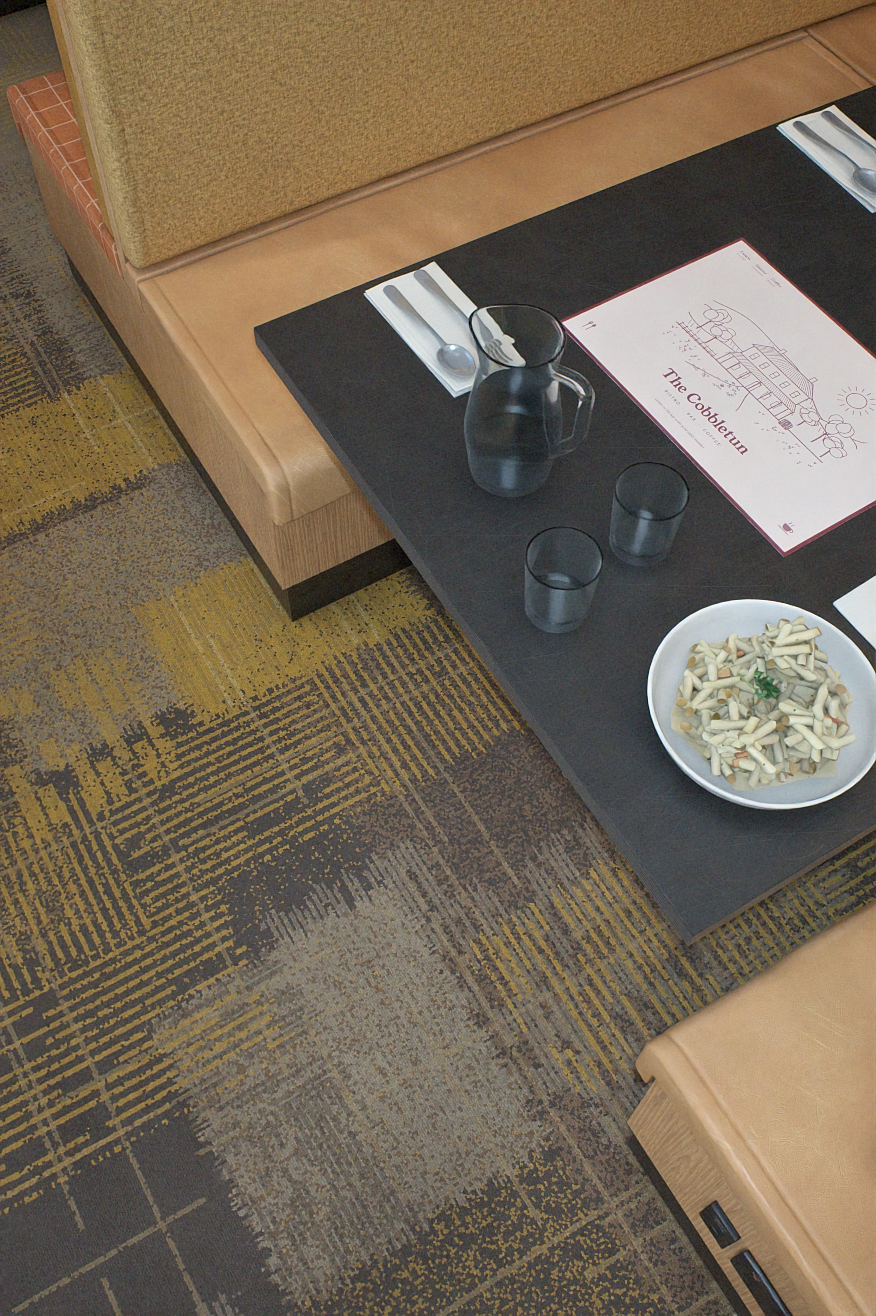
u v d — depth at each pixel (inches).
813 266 62.94
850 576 52.90
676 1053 54.16
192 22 67.17
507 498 54.87
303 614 86.15
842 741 46.05
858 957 56.46
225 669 84.11
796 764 46.63
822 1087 53.49
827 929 57.96
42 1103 69.25
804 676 47.40
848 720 48.55
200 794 79.29
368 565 85.80
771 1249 52.08
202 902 75.55
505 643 50.95
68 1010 72.00
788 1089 53.45
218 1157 67.90
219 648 84.97
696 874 45.82
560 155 85.91
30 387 97.30
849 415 57.61
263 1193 66.96
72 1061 70.49
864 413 57.69
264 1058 70.74
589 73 85.55
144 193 73.98
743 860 46.13
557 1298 64.42
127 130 70.16
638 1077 70.41
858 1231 50.45
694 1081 53.49
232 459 77.69
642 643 51.03
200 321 77.15
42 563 88.51
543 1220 66.41
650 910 75.60
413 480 55.34
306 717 82.27
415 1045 71.23
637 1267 65.23
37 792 79.22
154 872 76.51
